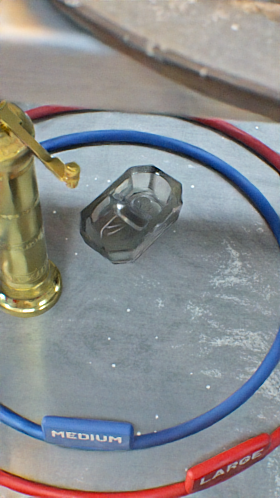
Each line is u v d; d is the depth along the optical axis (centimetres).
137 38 25.1
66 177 48.8
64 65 28.8
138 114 79.2
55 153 76.4
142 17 28.2
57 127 78.1
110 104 30.1
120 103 30.0
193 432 61.9
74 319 67.4
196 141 77.6
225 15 28.3
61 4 26.2
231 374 65.1
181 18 28.2
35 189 57.6
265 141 77.7
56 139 76.0
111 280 69.4
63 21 28.4
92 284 69.2
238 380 64.9
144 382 64.6
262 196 73.1
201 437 62.4
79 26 28.3
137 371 65.1
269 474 61.0
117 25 25.4
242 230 72.4
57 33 28.2
